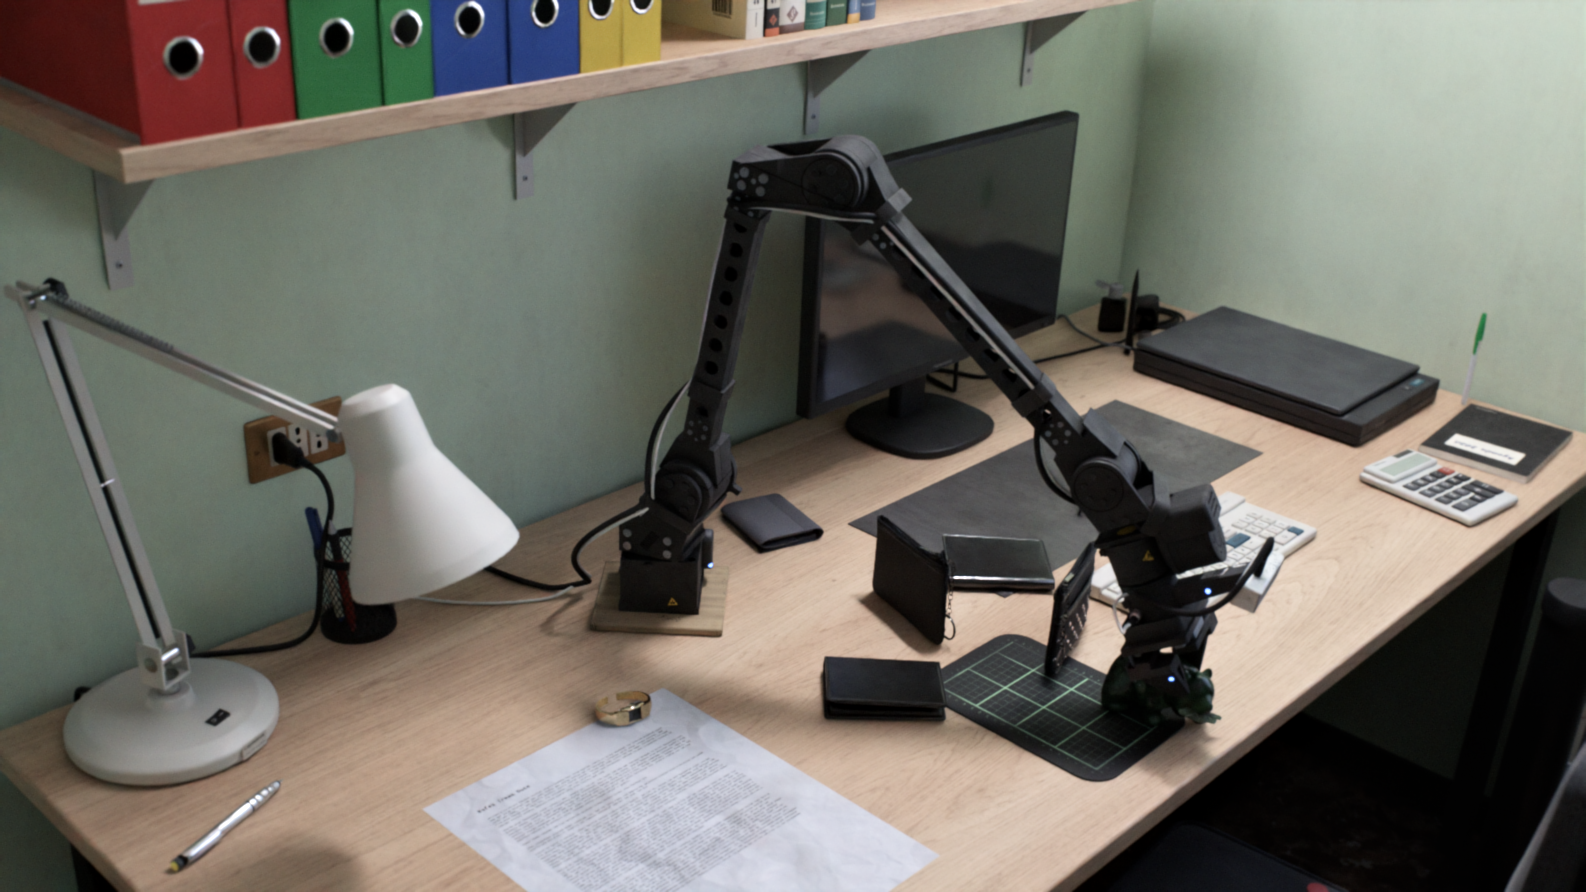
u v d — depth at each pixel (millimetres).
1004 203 2280
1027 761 1642
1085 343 2694
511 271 1944
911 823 1545
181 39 1251
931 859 1499
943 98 2431
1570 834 1244
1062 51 2612
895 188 1627
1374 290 2635
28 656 1654
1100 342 2677
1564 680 2192
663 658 1785
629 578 1834
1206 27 2709
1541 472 2314
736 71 1680
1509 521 2170
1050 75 2610
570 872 1462
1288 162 2676
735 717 1690
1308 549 2075
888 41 1836
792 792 1580
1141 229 2905
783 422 2406
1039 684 1765
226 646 1770
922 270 1592
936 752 1649
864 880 1469
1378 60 2525
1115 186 2858
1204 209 2807
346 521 1888
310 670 1735
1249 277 2783
